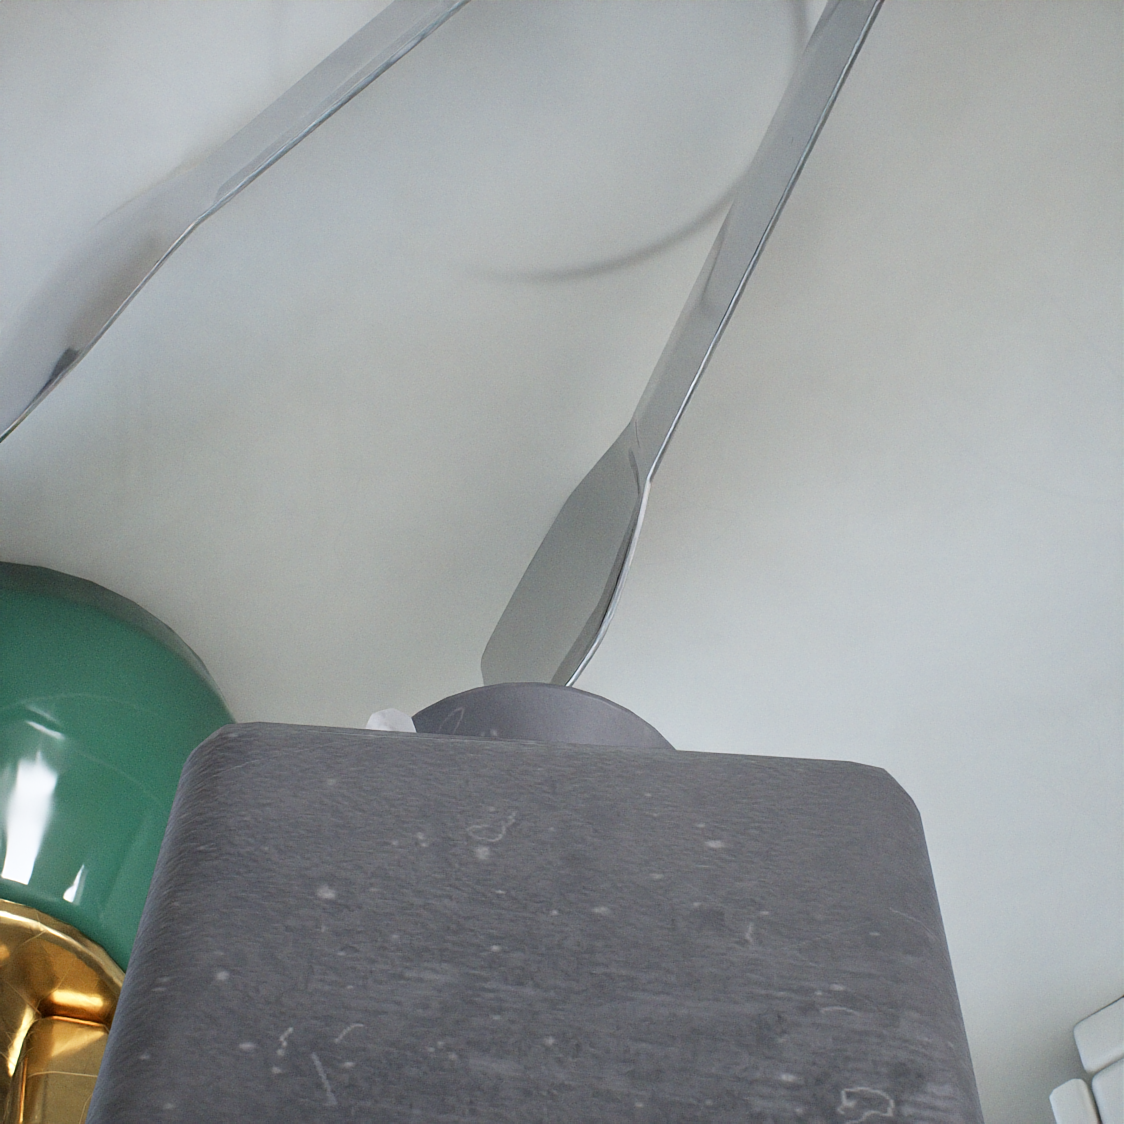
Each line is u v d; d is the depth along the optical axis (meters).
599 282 0.346
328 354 0.349
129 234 0.312
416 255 0.341
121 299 0.306
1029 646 0.394
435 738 0.106
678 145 0.334
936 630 0.390
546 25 0.322
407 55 0.323
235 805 0.100
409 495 0.365
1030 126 0.337
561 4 0.320
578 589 0.361
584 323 0.350
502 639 0.372
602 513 0.359
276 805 0.100
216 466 0.359
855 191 0.341
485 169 0.334
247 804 0.100
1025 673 0.397
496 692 0.169
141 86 0.322
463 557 0.373
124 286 0.307
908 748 0.405
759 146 0.328
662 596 0.381
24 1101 0.322
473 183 0.335
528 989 0.090
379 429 0.358
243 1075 0.085
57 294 0.315
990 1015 0.446
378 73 0.300
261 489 0.362
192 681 0.364
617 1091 0.085
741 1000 0.091
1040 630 0.392
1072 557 0.383
